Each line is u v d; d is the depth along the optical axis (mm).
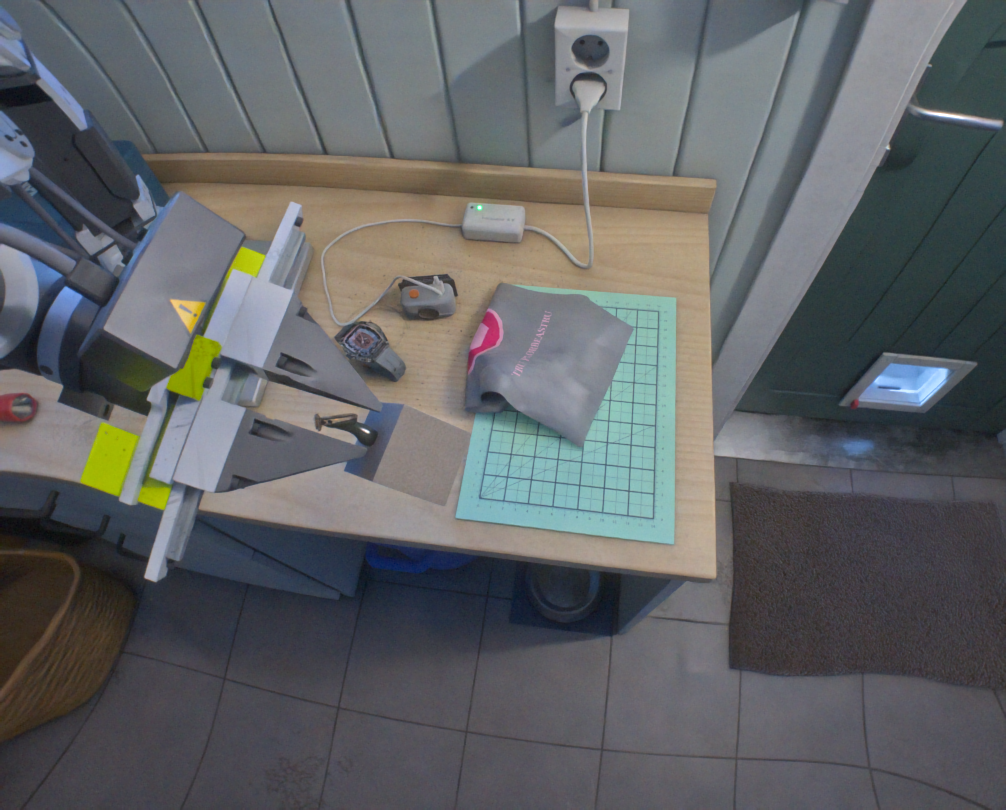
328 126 767
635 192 780
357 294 748
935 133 795
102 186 502
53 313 249
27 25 675
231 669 1324
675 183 760
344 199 833
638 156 748
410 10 613
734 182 765
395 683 1313
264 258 304
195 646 1349
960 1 520
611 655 1332
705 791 1172
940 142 806
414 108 727
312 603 1406
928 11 518
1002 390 1364
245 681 1310
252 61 685
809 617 1346
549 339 669
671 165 754
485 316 696
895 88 595
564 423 622
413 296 698
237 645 1354
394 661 1337
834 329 1248
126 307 195
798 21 570
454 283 716
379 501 613
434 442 329
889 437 1565
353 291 751
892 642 1297
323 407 669
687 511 597
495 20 614
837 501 1479
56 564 1321
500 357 640
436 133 757
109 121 784
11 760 1260
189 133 797
